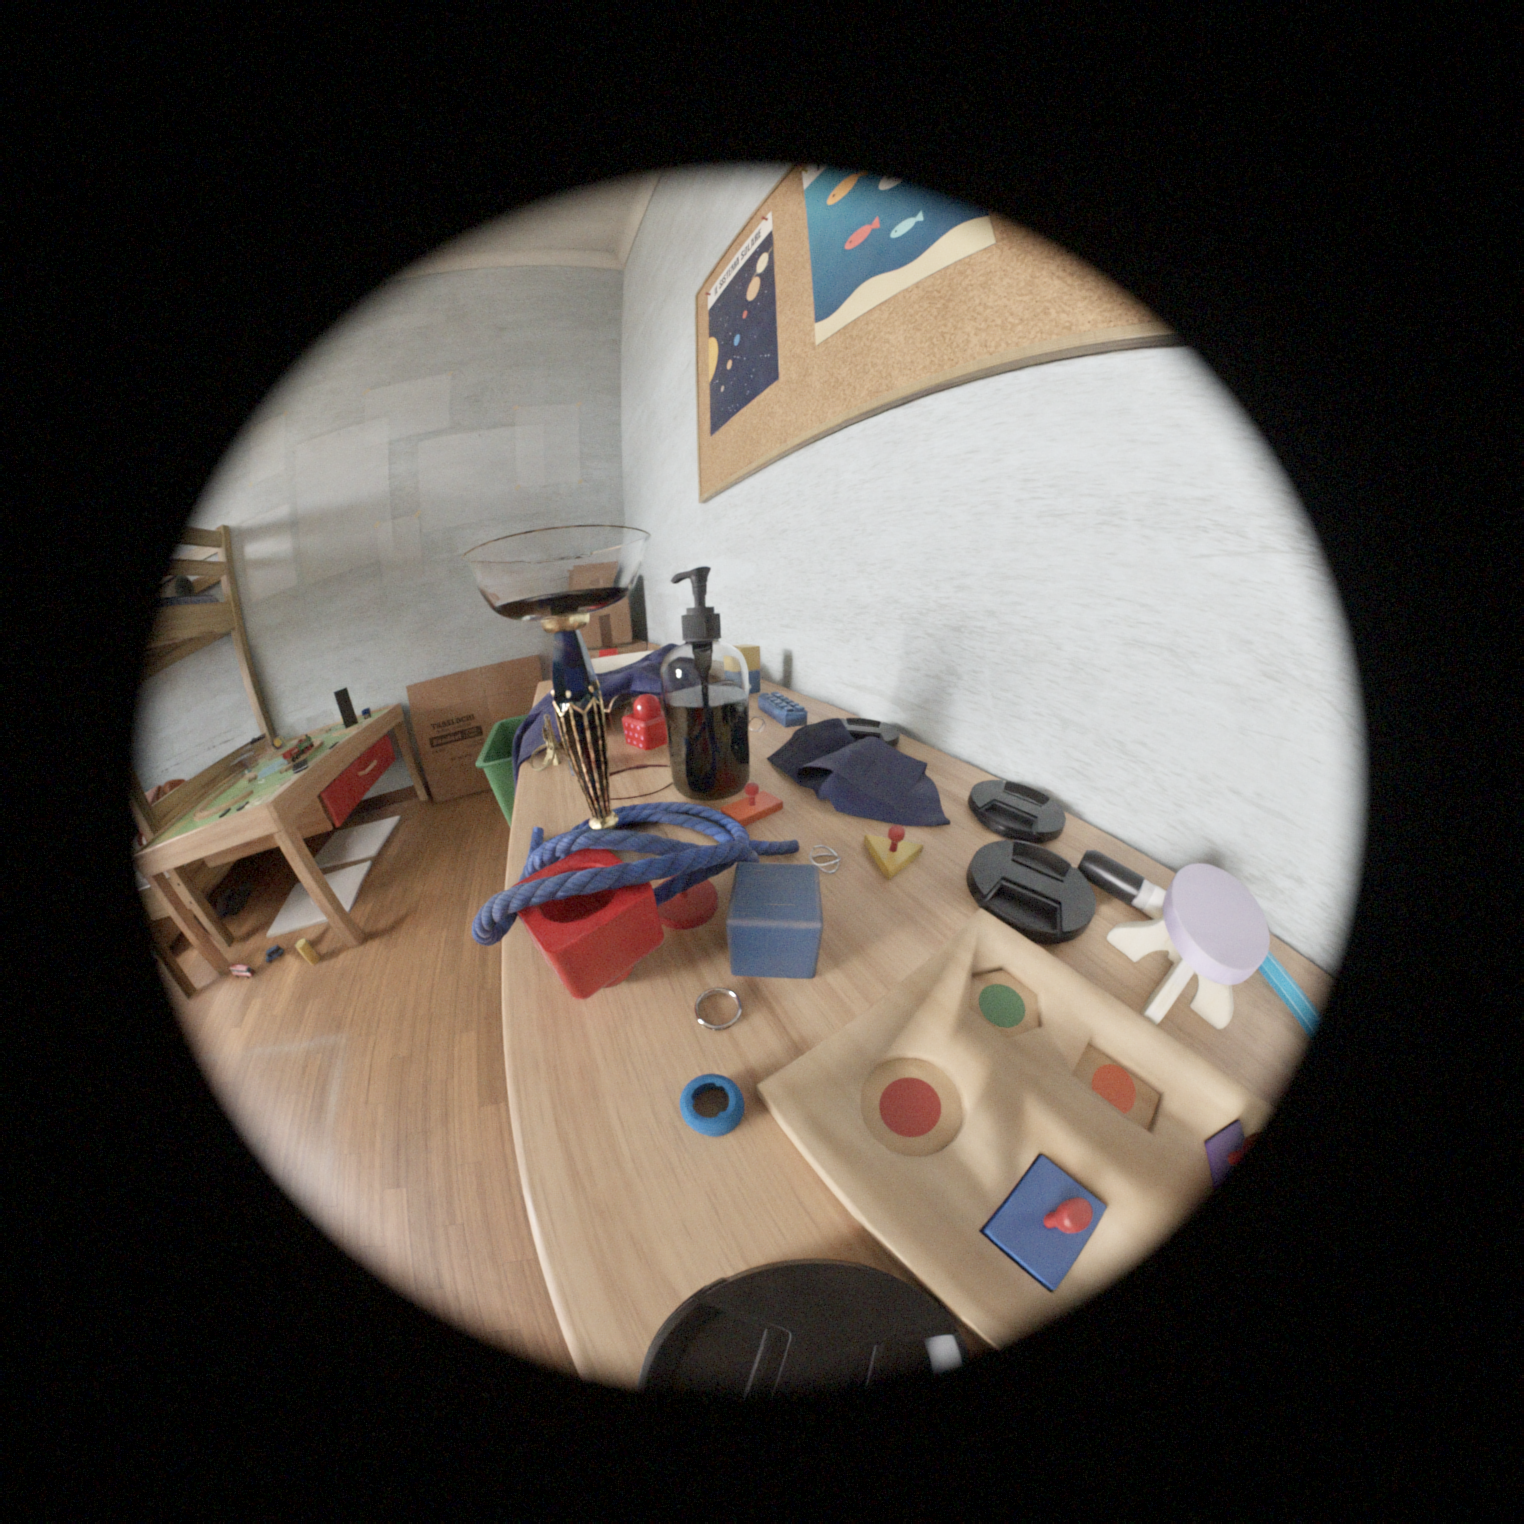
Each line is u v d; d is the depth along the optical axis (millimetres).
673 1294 50
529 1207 69
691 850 154
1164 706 188
